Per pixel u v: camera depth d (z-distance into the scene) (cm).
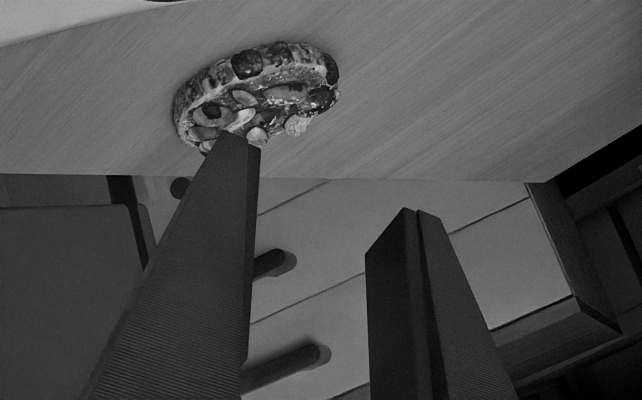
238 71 37.5
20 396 67.5
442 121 53.0
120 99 38.1
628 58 54.0
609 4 46.2
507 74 50.0
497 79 50.1
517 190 118.8
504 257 118.0
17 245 71.6
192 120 39.4
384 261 12.7
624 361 232.1
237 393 9.0
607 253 195.0
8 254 70.8
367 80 44.7
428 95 48.9
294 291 126.6
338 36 39.8
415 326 11.3
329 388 122.9
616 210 198.5
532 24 45.3
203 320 9.5
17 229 72.1
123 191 80.2
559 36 47.7
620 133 67.5
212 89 37.9
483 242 119.2
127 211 79.7
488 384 10.9
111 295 75.8
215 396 8.8
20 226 72.4
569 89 55.4
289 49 38.2
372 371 11.9
